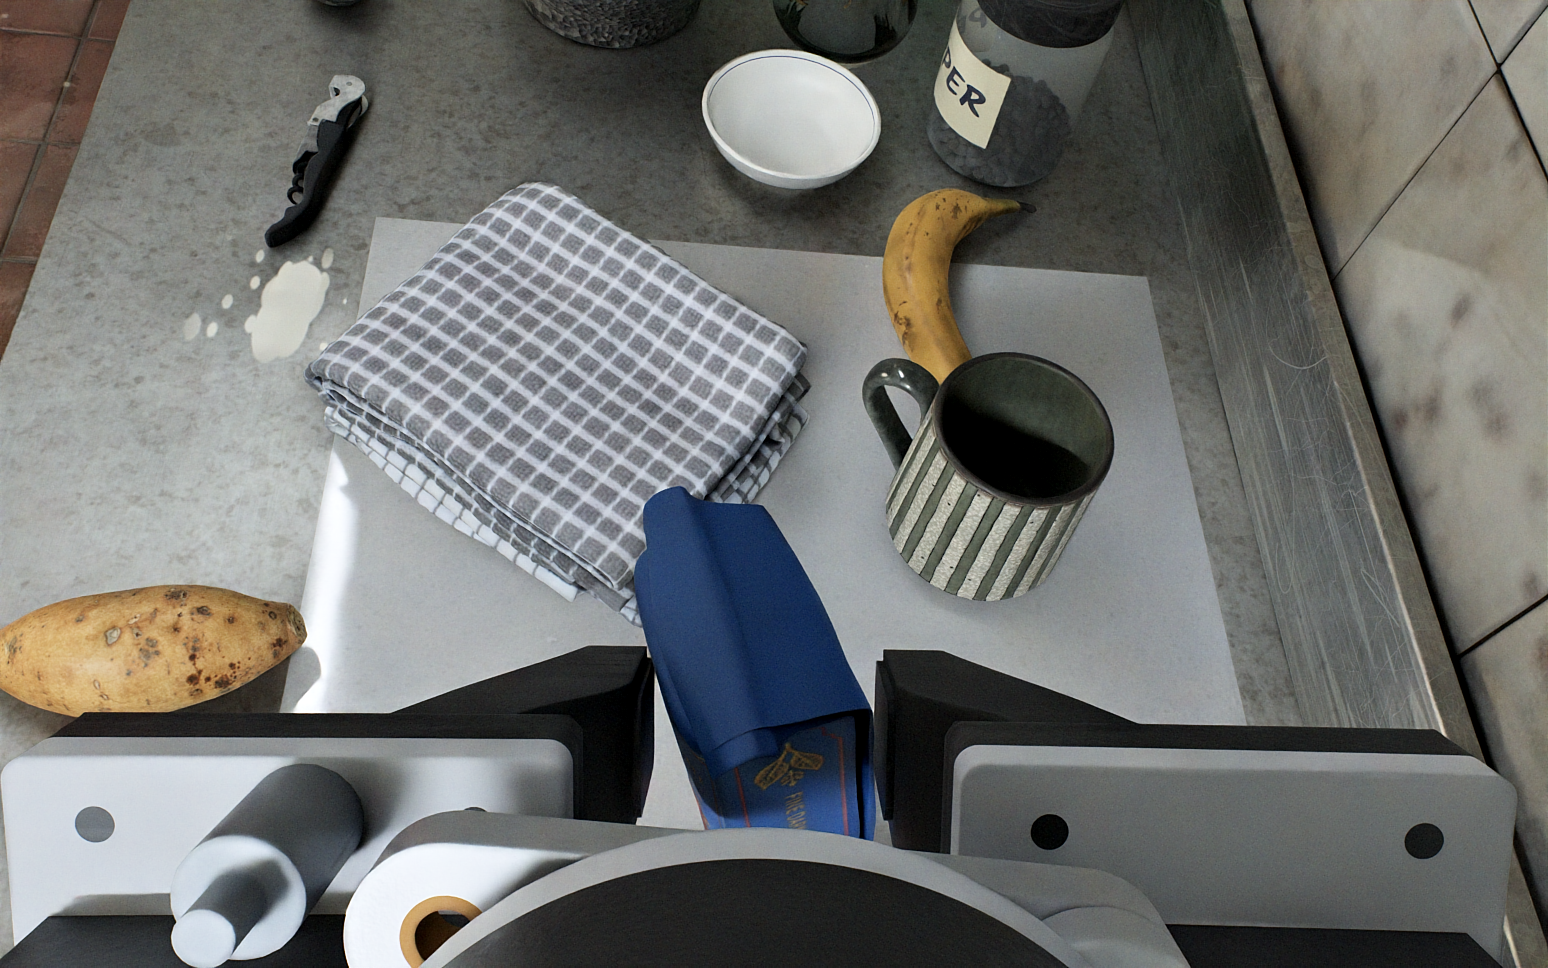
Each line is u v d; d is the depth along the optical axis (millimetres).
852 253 691
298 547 558
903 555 580
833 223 701
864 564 588
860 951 63
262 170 665
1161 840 100
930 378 542
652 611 158
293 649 512
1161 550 614
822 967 61
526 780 99
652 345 555
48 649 473
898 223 666
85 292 612
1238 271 660
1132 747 103
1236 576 615
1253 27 716
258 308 620
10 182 1641
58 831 100
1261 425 628
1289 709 582
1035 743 104
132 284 618
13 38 1767
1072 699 151
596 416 534
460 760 99
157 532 553
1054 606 590
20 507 551
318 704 520
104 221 635
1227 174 679
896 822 158
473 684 153
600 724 150
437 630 543
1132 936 79
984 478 609
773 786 164
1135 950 78
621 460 527
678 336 556
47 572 538
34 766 99
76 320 603
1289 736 107
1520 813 479
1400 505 537
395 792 99
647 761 167
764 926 65
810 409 629
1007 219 720
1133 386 664
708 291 561
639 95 732
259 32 716
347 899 101
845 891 69
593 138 709
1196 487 640
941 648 571
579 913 69
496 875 82
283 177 665
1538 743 471
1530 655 477
